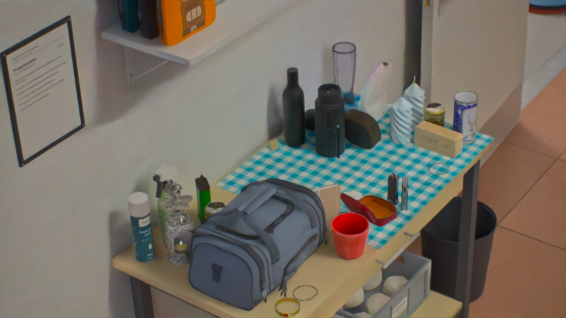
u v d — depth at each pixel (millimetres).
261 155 3718
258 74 3642
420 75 4584
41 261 3054
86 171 3100
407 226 3404
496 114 5114
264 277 3043
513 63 5142
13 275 2977
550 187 4985
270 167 3657
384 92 3911
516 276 4483
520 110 5412
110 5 2980
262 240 3062
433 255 4251
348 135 3730
